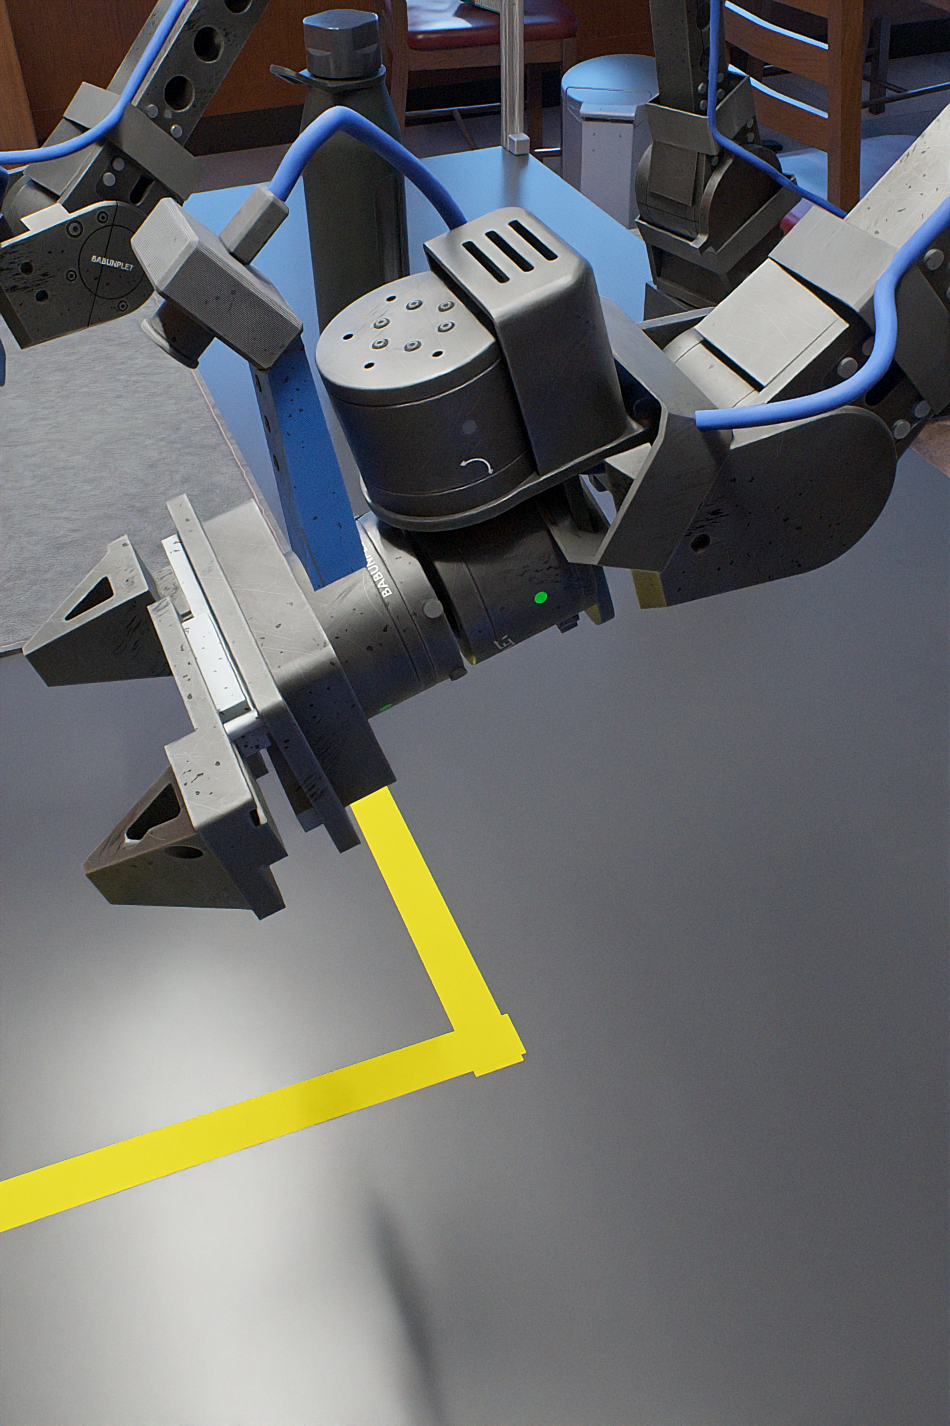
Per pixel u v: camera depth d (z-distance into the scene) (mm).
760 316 395
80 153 631
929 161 392
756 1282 510
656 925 645
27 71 3423
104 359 1120
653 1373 486
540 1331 498
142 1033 605
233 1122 569
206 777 337
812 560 408
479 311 354
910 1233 524
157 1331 502
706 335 406
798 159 2202
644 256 1268
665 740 747
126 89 612
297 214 1374
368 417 350
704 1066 584
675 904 655
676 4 824
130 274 651
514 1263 519
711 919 647
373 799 716
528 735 753
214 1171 552
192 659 367
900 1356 488
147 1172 552
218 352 1135
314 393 346
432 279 373
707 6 846
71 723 771
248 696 364
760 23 1887
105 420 1039
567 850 685
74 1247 528
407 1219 534
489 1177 547
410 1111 571
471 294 346
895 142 2252
